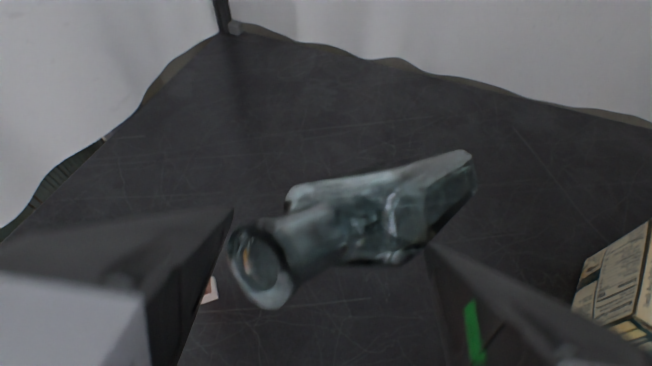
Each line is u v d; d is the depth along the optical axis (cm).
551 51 45.1
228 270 33.7
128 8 42.7
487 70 51.3
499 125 47.3
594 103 49.5
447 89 51.6
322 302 32.2
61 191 38.5
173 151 42.5
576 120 48.5
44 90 35.7
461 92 51.3
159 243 7.6
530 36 45.3
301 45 57.2
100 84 40.5
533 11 43.1
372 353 29.7
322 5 52.5
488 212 38.8
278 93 49.7
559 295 33.4
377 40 52.9
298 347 29.8
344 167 42.0
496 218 38.3
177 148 42.8
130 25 43.7
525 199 40.0
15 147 35.6
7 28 30.8
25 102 34.9
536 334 7.6
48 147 38.9
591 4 39.7
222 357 29.1
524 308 8.2
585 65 45.2
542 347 6.5
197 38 56.1
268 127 45.6
